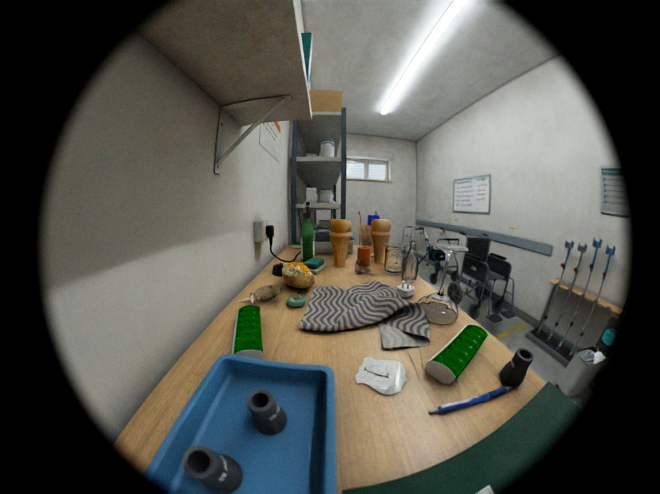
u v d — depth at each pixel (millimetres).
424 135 3433
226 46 128
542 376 537
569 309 685
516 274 1478
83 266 64
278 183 895
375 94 2153
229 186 405
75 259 54
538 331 912
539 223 1138
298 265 481
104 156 76
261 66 195
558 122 583
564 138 588
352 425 132
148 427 62
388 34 946
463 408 124
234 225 449
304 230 716
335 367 223
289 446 102
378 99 2288
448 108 2119
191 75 161
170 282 212
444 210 3096
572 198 678
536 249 1185
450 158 2696
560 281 791
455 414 120
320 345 270
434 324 309
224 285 391
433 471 57
